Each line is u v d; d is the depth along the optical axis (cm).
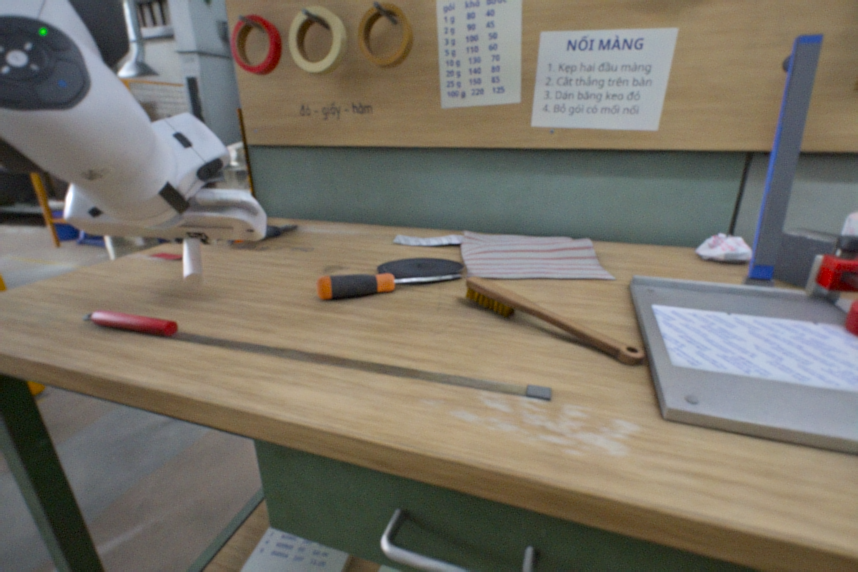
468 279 53.4
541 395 35.4
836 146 65.2
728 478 27.6
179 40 349.2
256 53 90.1
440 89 80.8
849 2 59.5
